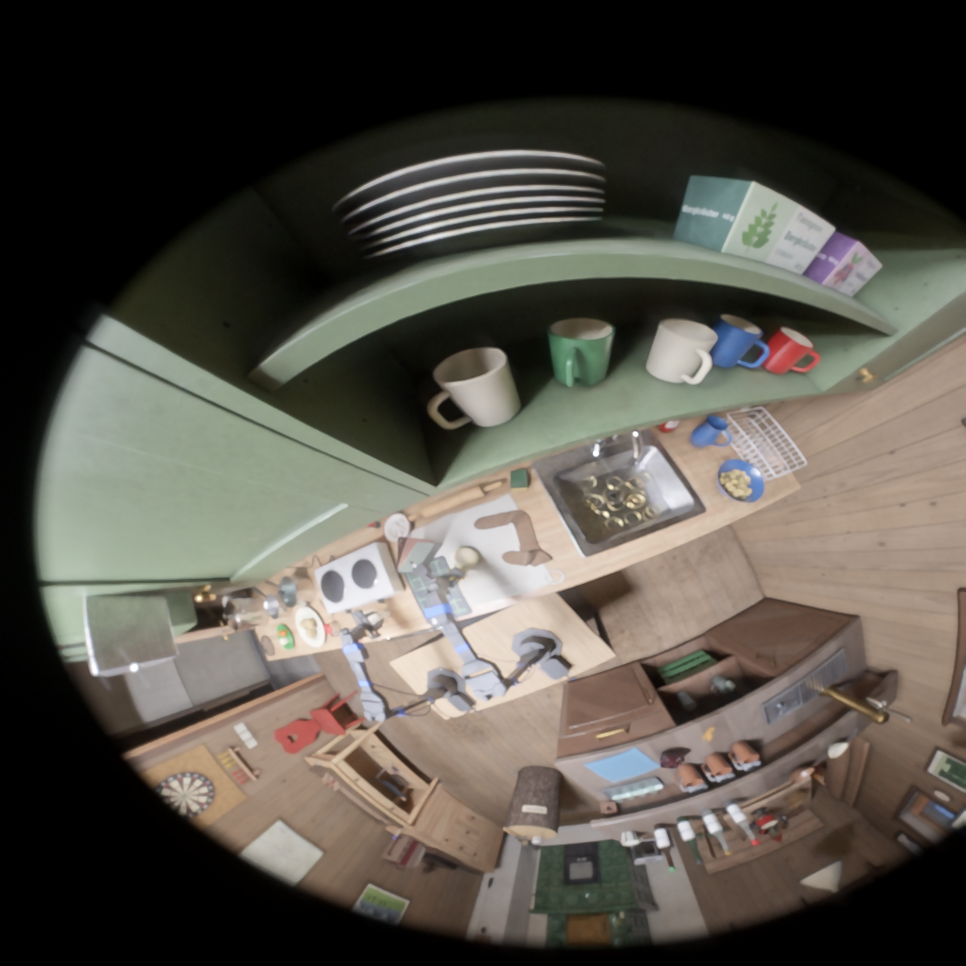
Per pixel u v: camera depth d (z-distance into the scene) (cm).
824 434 69.0
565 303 23.8
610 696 109.6
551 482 84.0
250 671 104.4
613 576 165.5
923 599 40.9
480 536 80.0
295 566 75.6
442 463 25.2
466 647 46.9
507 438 25.9
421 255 5.8
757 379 29.3
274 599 68.2
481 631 83.8
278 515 14.1
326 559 76.9
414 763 115.5
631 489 100.8
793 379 30.1
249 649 121.9
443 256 6.0
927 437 29.8
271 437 7.2
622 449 87.0
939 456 28.2
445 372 19.0
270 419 6.3
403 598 74.8
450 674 78.1
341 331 5.1
